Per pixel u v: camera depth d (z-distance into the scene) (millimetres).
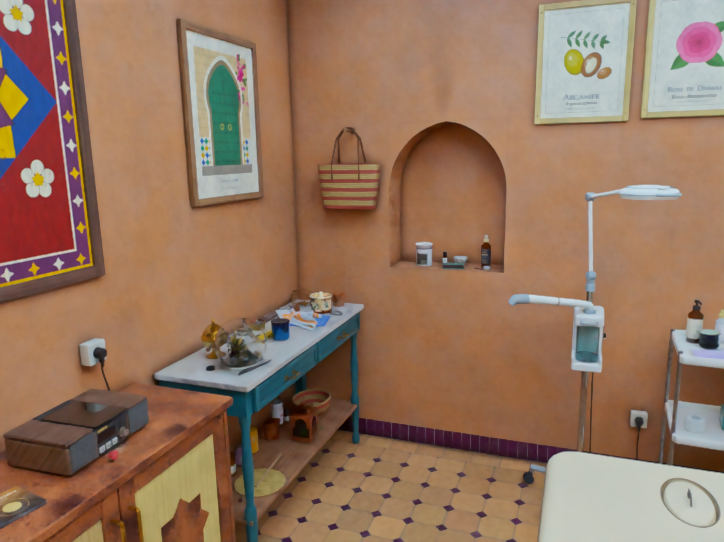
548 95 2678
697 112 2477
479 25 2732
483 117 2807
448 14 2772
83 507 1387
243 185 2721
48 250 1737
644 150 2593
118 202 2005
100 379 1972
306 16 3019
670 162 2567
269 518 2618
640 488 1534
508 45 2705
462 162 3100
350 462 3080
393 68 2913
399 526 2544
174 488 1743
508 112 2763
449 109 2857
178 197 2304
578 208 2737
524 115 2740
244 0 2667
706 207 2552
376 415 3337
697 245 2593
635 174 2625
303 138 3159
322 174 3042
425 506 2685
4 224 1600
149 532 1648
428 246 3113
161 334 2252
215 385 2109
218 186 2534
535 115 2706
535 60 2677
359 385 3338
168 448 1671
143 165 2111
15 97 1610
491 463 3042
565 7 2575
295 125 3161
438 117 2883
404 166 3212
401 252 3319
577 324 2372
